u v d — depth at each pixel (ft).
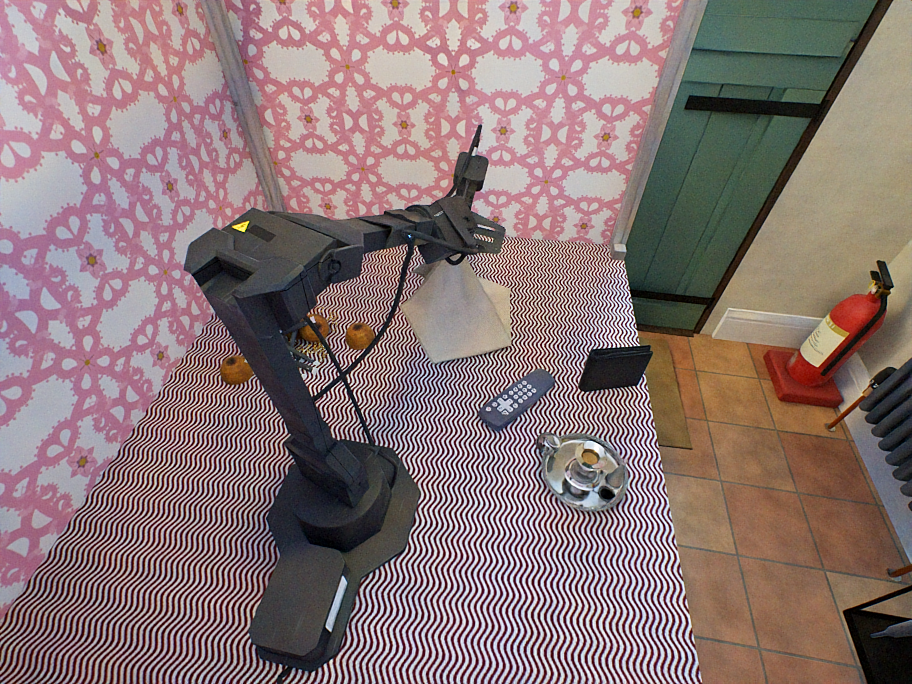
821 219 4.823
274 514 2.152
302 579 1.829
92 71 2.044
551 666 1.790
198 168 2.801
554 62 2.748
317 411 1.546
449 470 2.338
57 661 1.794
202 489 2.265
